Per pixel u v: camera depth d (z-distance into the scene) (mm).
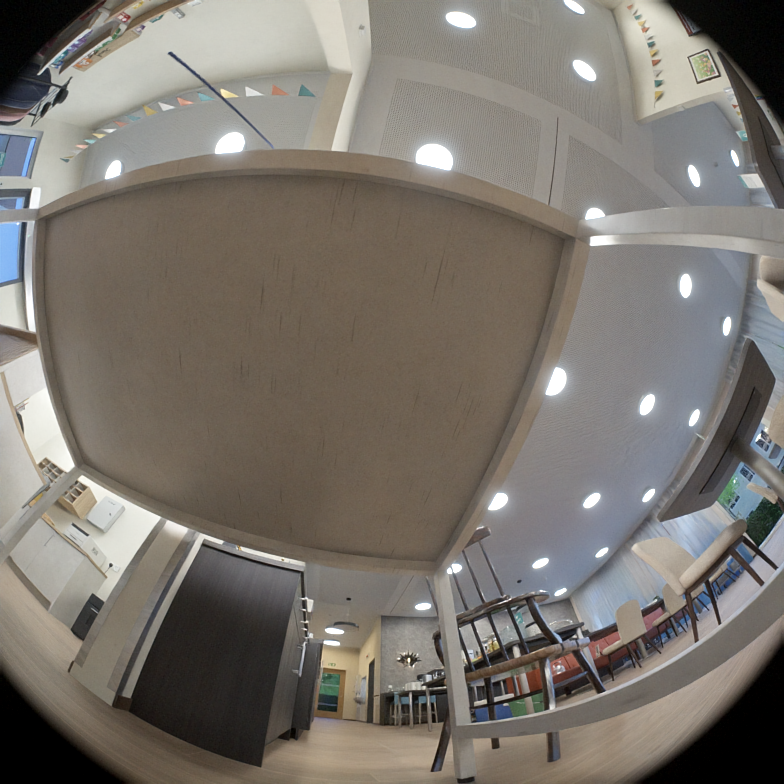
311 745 606
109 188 389
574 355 3091
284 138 2152
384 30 1465
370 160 426
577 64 1328
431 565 937
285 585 907
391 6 1217
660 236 251
